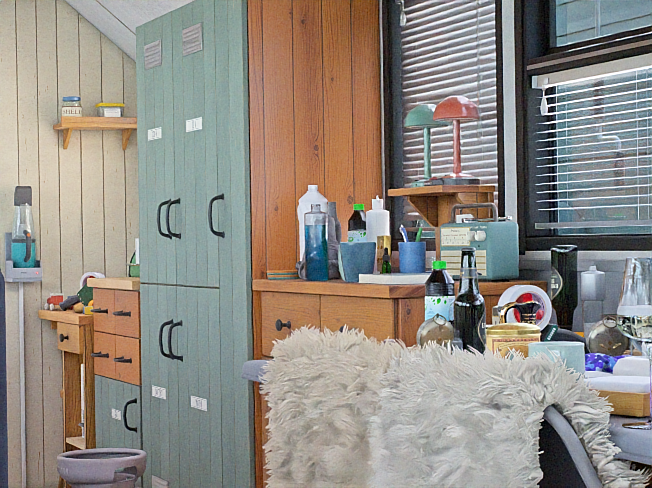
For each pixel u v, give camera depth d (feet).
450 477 7.315
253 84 14.601
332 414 8.668
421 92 14.523
